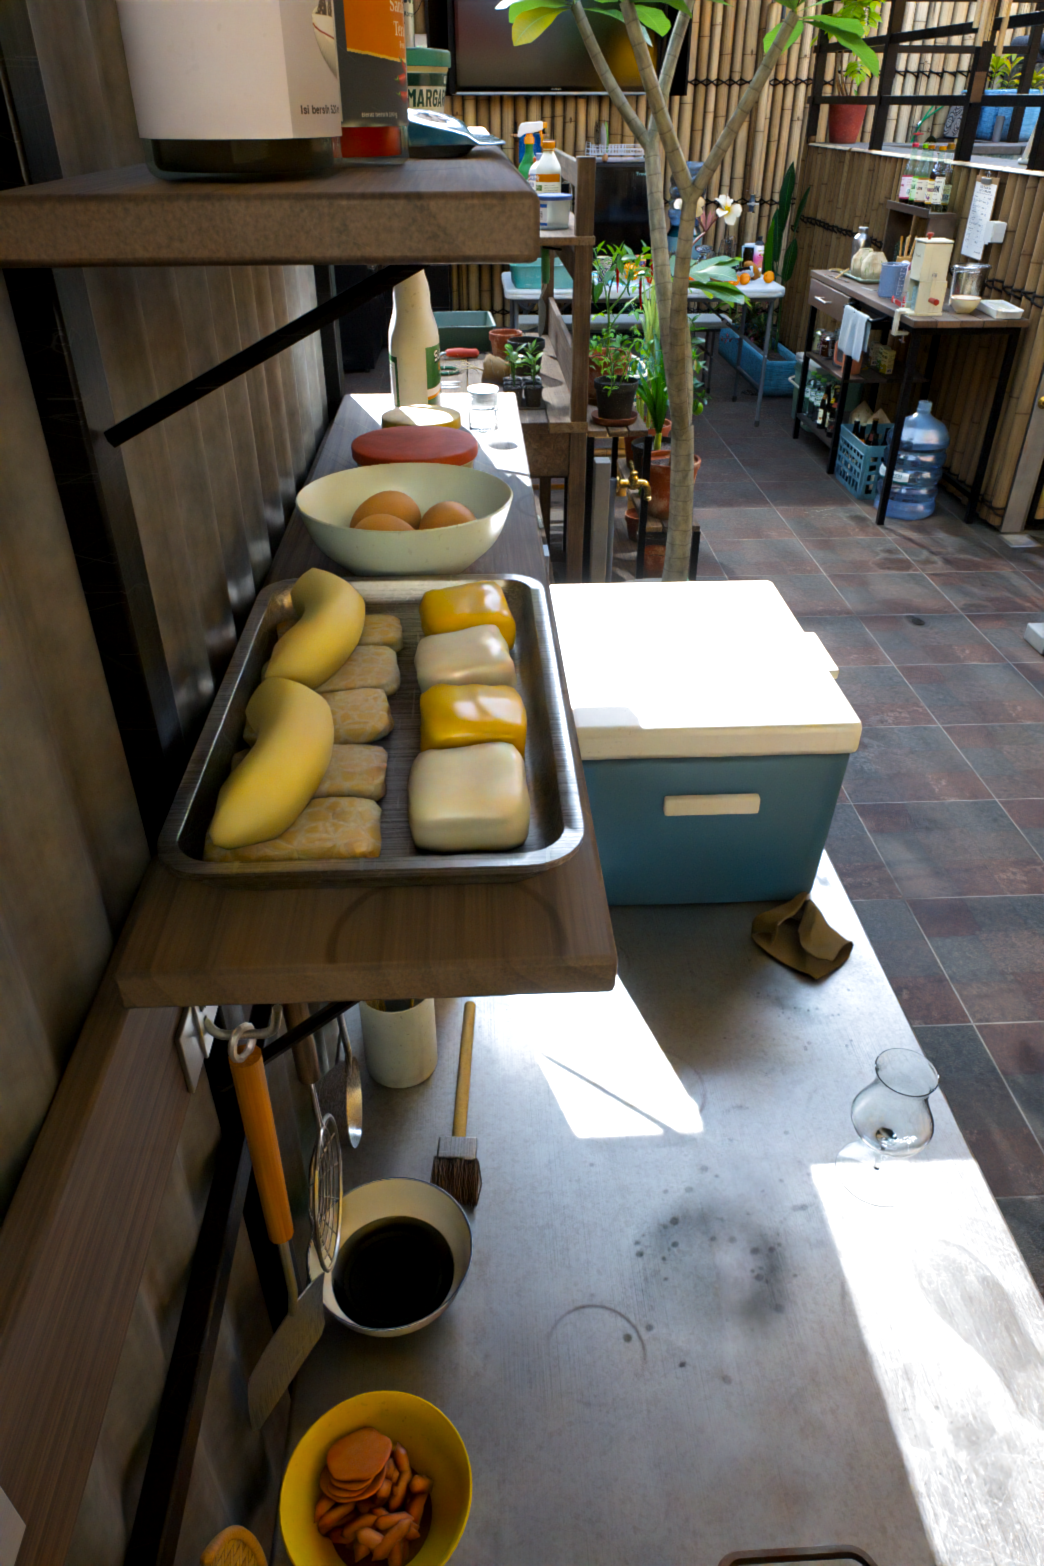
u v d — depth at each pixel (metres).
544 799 0.485
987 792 2.821
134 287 0.503
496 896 0.439
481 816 0.444
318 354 1.146
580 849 0.466
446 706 0.508
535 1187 0.867
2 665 0.356
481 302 8.301
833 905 1.170
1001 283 4.384
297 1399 0.725
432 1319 0.736
